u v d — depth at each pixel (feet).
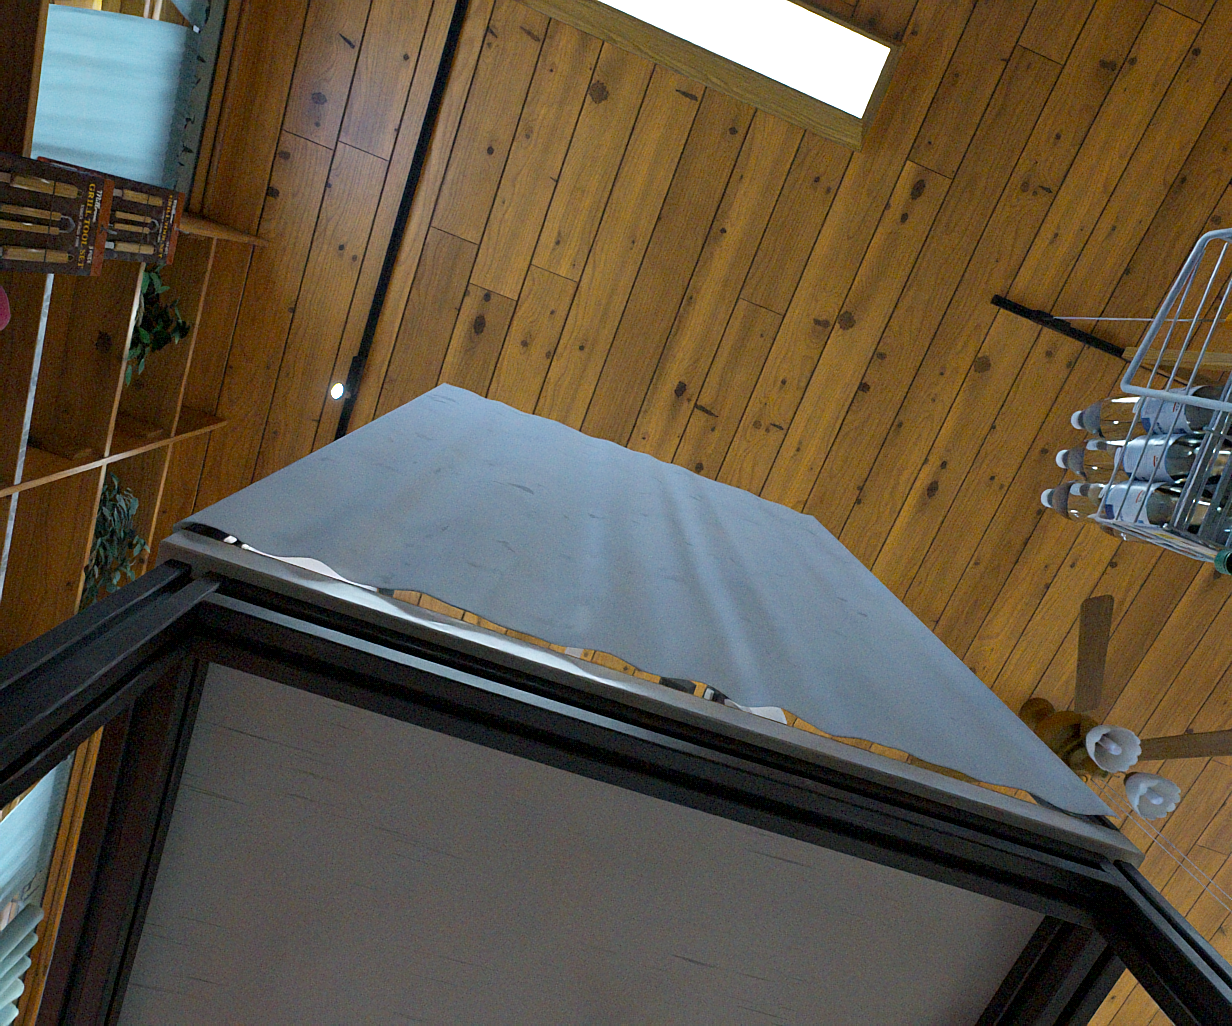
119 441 7.096
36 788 8.412
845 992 2.153
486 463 3.388
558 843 1.975
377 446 2.968
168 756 1.737
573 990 2.120
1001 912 2.087
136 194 5.614
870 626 3.147
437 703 1.721
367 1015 2.124
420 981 2.095
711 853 1.999
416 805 1.929
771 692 2.060
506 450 3.734
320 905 2.010
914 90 8.071
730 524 4.039
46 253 4.297
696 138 8.143
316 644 1.635
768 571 3.372
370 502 2.348
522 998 2.123
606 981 2.115
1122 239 8.575
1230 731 9.235
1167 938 1.755
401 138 8.056
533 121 8.048
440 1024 2.141
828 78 7.692
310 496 2.238
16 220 4.075
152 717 1.674
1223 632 10.057
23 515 6.762
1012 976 2.126
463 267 8.451
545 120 8.048
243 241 7.714
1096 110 8.184
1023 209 8.450
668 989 2.130
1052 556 9.668
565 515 3.060
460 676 1.697
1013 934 2.110
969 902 2.073
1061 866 1.882
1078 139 8.261
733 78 7.784
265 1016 2.113
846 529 9.476
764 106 7.989
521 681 1.779
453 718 1.696
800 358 8.852
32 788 8.812
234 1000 2.093
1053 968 2.010
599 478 3.889
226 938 2.032
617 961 2.095
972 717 2.523
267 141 8.025
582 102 8.009
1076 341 8.890
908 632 3.310
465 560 2.176
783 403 8.998
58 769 8.712
